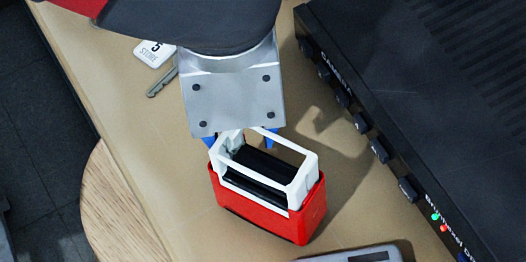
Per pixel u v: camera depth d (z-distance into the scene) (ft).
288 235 2.926
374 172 3.075
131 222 4.132
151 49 3.346
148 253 4.058
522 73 3.002
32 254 5.729
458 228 2.781
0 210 5.415
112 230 4.118
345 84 3.056
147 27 1.879
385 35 3.106
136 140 3.195
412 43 3.084
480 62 3.033
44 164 6.006
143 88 3.287
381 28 3.120
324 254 2.959
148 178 3.126
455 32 3.090
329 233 2.990
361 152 3.112
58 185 5.930
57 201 5.880
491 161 2.871
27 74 6.327
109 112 3.253
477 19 3.108
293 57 3.300
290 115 3.195
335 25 3.138
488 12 3.117
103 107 3.264
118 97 3.278
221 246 2.997
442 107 2.968
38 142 6.082
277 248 2.980
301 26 3.192
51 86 6.270
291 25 3.361
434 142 2.915
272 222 2.912
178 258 2.989
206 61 2.531
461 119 2.944
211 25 1.911
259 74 2.581
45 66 6.346
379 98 3.000
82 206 4.181
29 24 6.515
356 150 3.117
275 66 2.568
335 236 2.984
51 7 3.476
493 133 2.914
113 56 3.357
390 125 2.953
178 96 3.262
